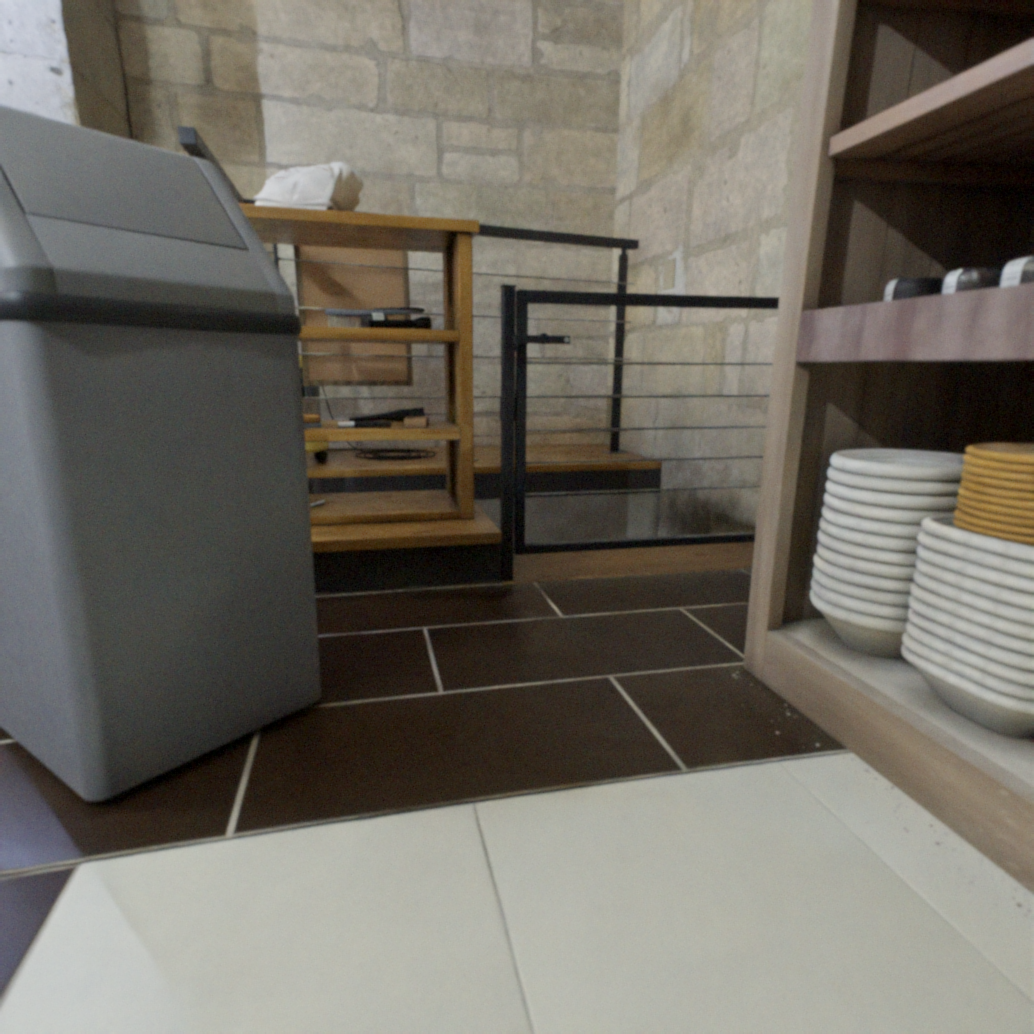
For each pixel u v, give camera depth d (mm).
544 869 771
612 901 727
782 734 1057
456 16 3070
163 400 846
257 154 3012
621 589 1722
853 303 1135
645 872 769
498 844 809
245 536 962
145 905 722
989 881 771
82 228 793
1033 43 729
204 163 1004
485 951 666
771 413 1163
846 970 655
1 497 850
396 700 1146
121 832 830
